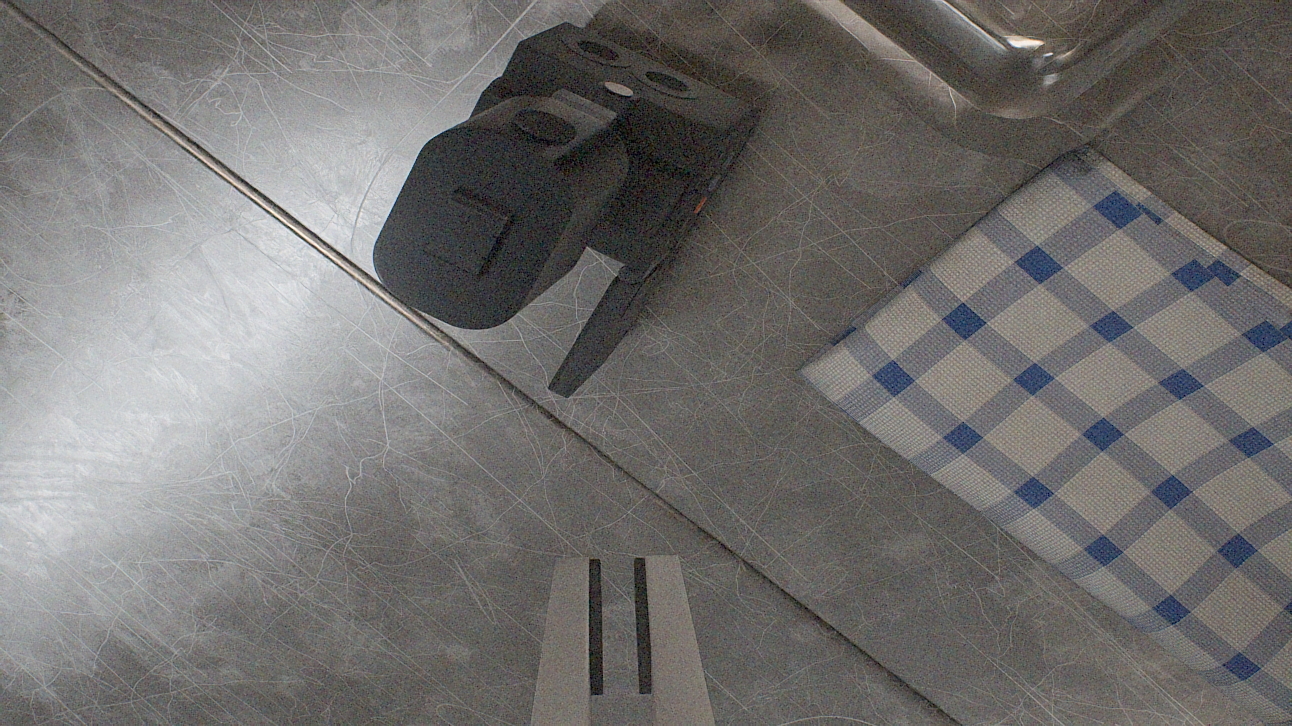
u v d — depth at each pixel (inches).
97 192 27.35
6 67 26.77
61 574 31.77
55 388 29.62
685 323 25.08
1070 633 25.49
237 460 29.07
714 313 24.86
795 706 27.77
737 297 24.62
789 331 24.61
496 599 28.70
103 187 27.27
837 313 24.23
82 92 26.54
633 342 25.51
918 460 24.25
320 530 29.22
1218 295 22.09
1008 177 22.52
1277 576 23.50
